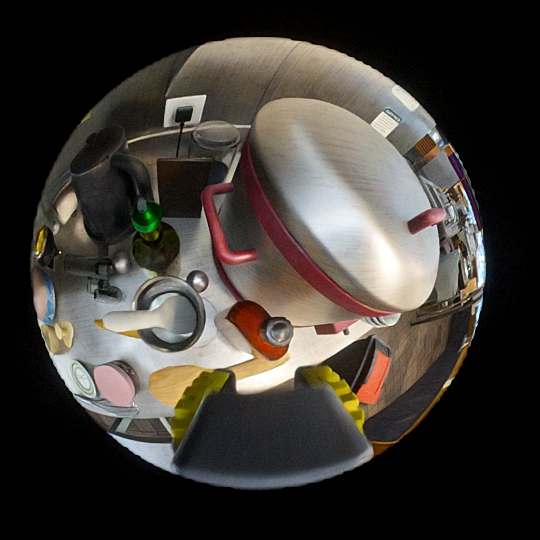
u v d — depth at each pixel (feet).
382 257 0.485
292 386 3.955
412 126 1.538
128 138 1.079
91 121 0.582
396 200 0.549
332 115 0.634
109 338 0.990
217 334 1.251
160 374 1.030
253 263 0.837
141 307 0.928
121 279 1.140
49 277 0.845
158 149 1.324
